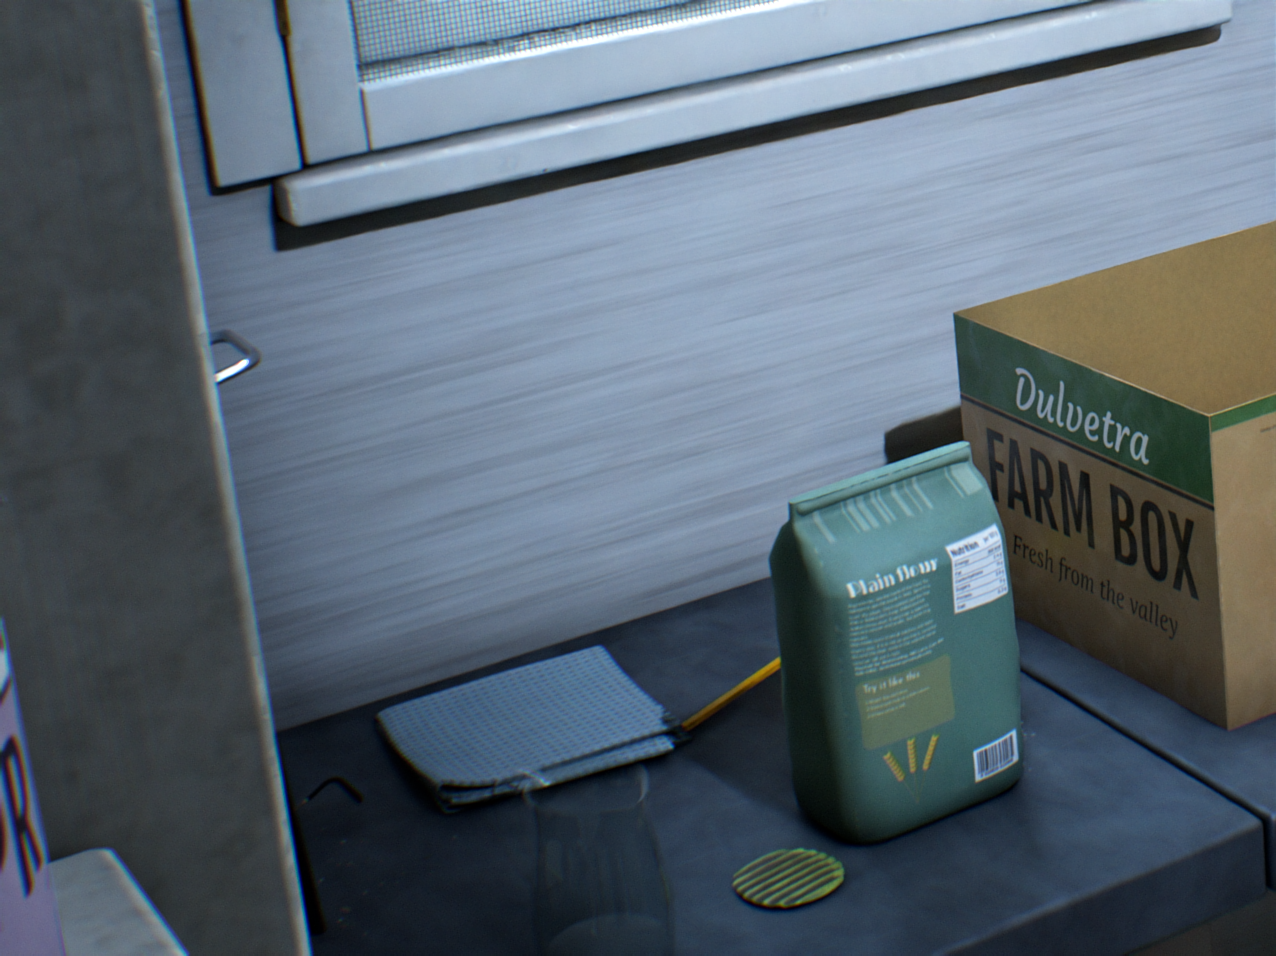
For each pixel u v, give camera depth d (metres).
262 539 1.736
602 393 1.847
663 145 1.805
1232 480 1.639
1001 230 1.999
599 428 1.851
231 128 1.662
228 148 1.663
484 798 1.639
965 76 1.922
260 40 1.661
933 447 2.003
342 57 1.691
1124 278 1.909
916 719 1.560
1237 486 1.643
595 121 1.775
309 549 1.754
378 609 1.788
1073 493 1.758
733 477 1.916
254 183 1.689
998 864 1.543
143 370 0.363
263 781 0.383
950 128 1.958
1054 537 1.789
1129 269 1.910
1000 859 1.548
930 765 1.574
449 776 1.641
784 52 1.860
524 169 1.752
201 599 0.373
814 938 1.482
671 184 1.845
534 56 1.762
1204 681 1.684
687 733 1.720
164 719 0.374
